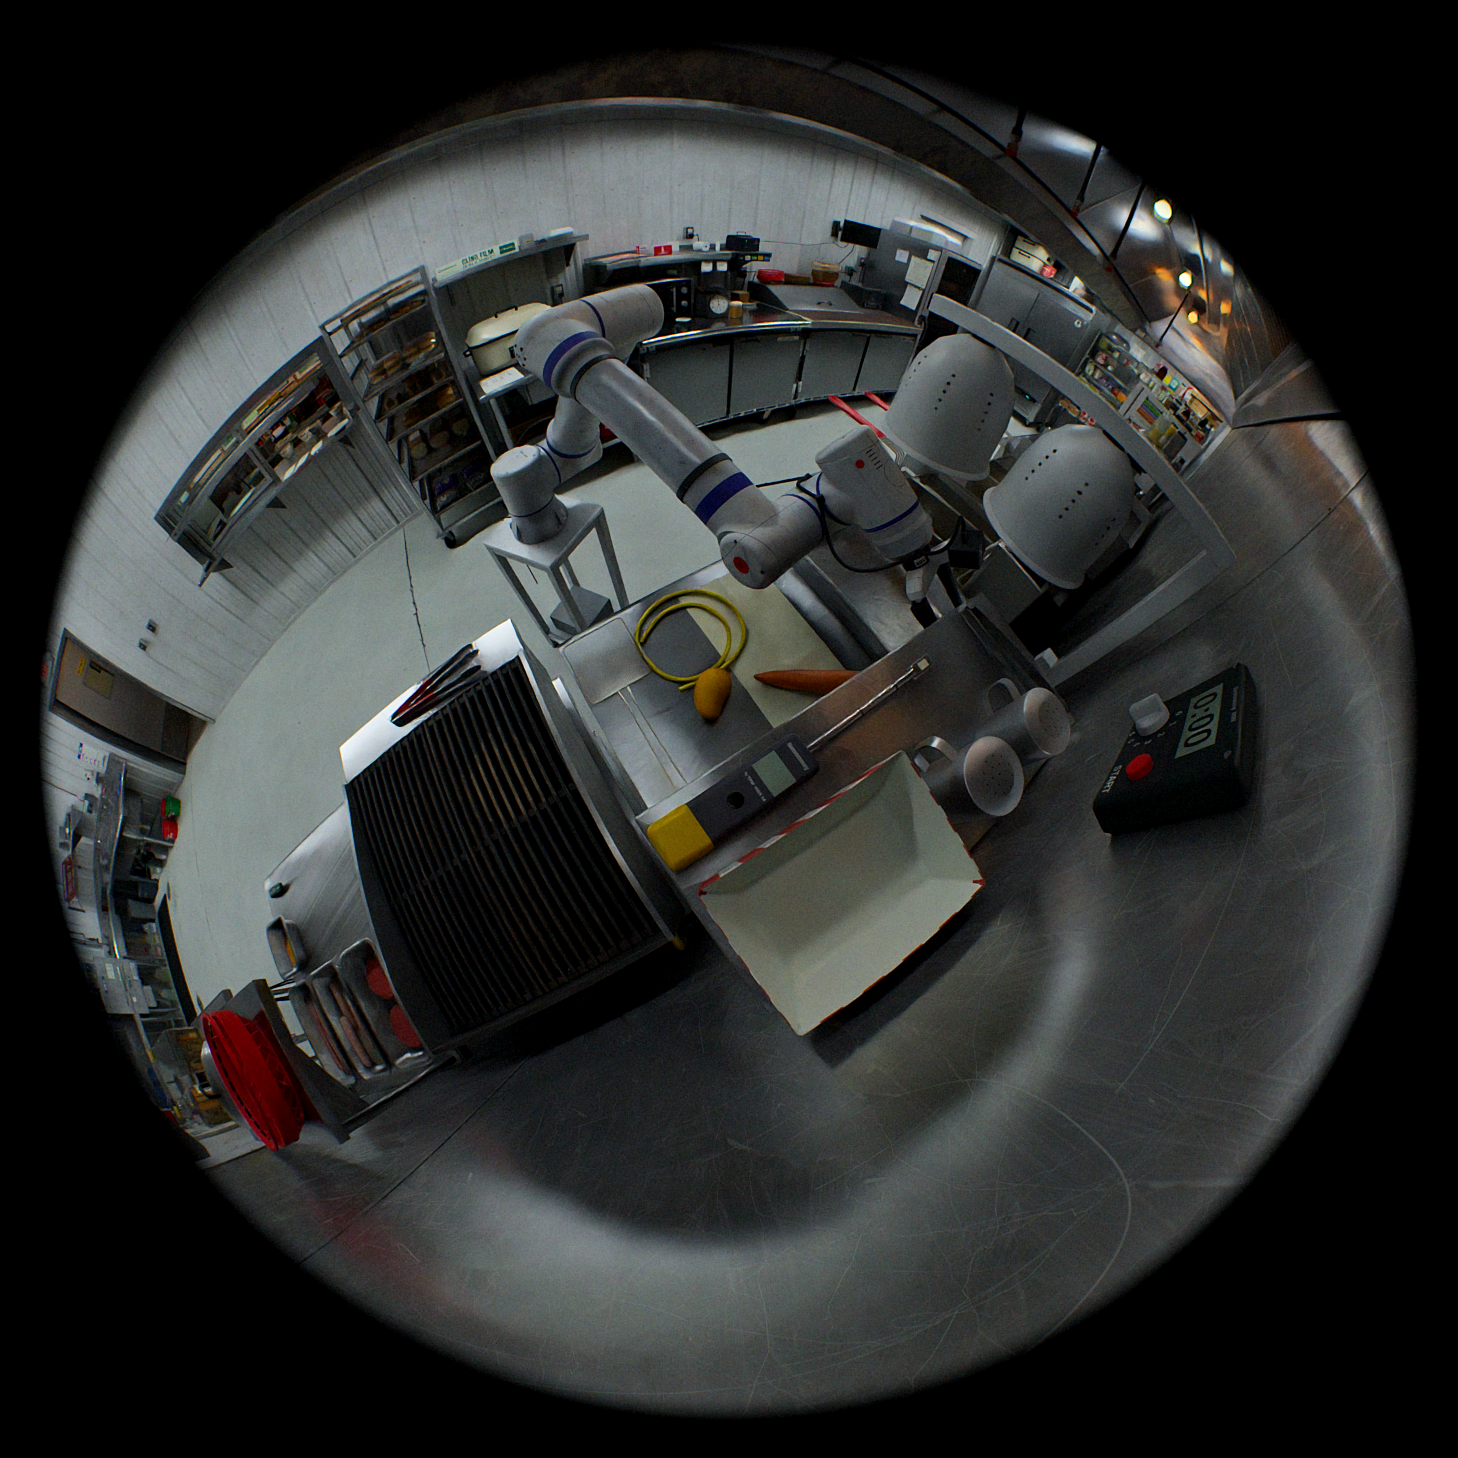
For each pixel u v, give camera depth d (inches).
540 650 72.69
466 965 24.46
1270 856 2.07
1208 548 8.35
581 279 51.09
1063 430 12.24
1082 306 50.91
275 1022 8.19
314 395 129.70
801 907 11.89
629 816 41.12
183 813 47.43
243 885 48.13
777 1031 11.32
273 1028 7.73
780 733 16.12
